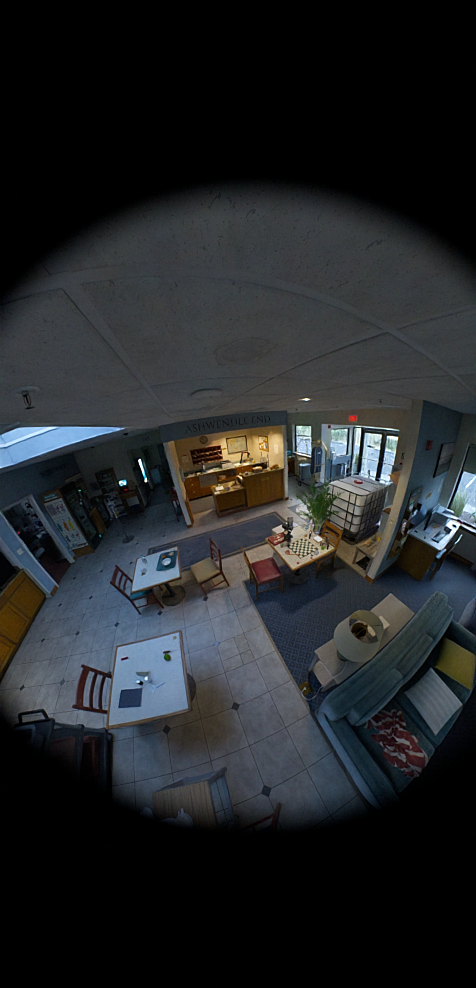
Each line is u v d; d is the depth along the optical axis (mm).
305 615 2227
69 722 877
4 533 1761
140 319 198
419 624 1125
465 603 1698
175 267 119
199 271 134
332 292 178
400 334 279
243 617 2303
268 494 5301
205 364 495
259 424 4150
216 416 3681
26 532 3202
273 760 842
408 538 2411
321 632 1967
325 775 684
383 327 265
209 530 4444
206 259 114
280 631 2063
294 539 2674
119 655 1204
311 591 2578
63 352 195
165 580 2112
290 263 128
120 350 279
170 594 2629
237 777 729
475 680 747
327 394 1442
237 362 521
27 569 2069
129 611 2371
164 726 1075
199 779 662
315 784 636
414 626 1128
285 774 733
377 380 770
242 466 6484
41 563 3385
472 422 1783
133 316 185
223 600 2589
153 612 2385
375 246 87
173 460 3988
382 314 215
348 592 2442
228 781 700
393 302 175
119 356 302
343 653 898
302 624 2112
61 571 3149
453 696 694
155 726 1062
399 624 1242
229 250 106
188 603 2553
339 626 1033
